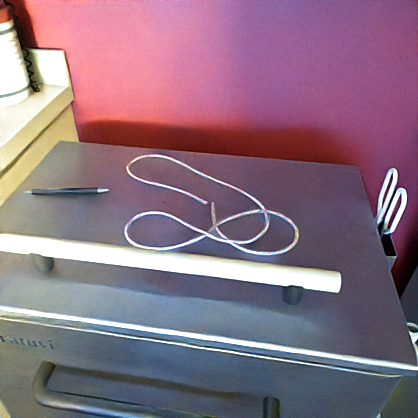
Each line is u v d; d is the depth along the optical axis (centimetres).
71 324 48.1
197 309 48.3
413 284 94.3
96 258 49.3
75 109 96.9
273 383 49.1
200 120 93.3
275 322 47.0
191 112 92.3
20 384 61.3
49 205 64.5
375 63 79.4
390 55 78.0
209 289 50.8
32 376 58.9
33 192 66.0
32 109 80.9
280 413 53.7
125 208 64.0
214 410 56.3
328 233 59.4
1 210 63.4
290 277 46.2
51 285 51.2
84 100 94.9
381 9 73.4
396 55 77.8
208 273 47.6
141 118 95.5
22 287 51.0
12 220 61.4
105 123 98.0
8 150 71.1
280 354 45.0
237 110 90.2
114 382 55.9
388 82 81.2
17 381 60.8
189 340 46.2
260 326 46.5
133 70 88.3
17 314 48.6
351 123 87.9
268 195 67.0
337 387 47.3
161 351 48.7
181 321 47.0
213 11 78.1
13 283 51.5
